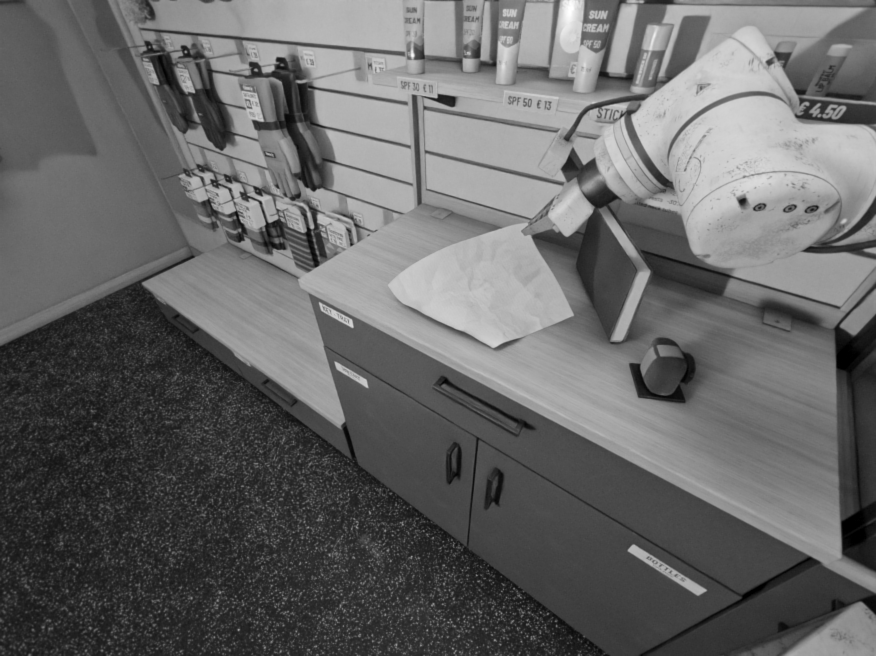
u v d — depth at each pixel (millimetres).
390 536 1250
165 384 1738
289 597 1134
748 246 337
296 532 1266
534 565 945
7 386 1750
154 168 2097
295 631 1075
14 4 1593
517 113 806
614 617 845
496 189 933
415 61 720
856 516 477
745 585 551
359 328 811
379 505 1324
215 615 1106
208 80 1337
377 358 837
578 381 613
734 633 691
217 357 1760
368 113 1036
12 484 1408
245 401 1659
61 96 1799
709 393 590
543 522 800
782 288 698
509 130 835
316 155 1144
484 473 836
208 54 1299
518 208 926
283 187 1188
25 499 1366
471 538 1100
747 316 716
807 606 557
